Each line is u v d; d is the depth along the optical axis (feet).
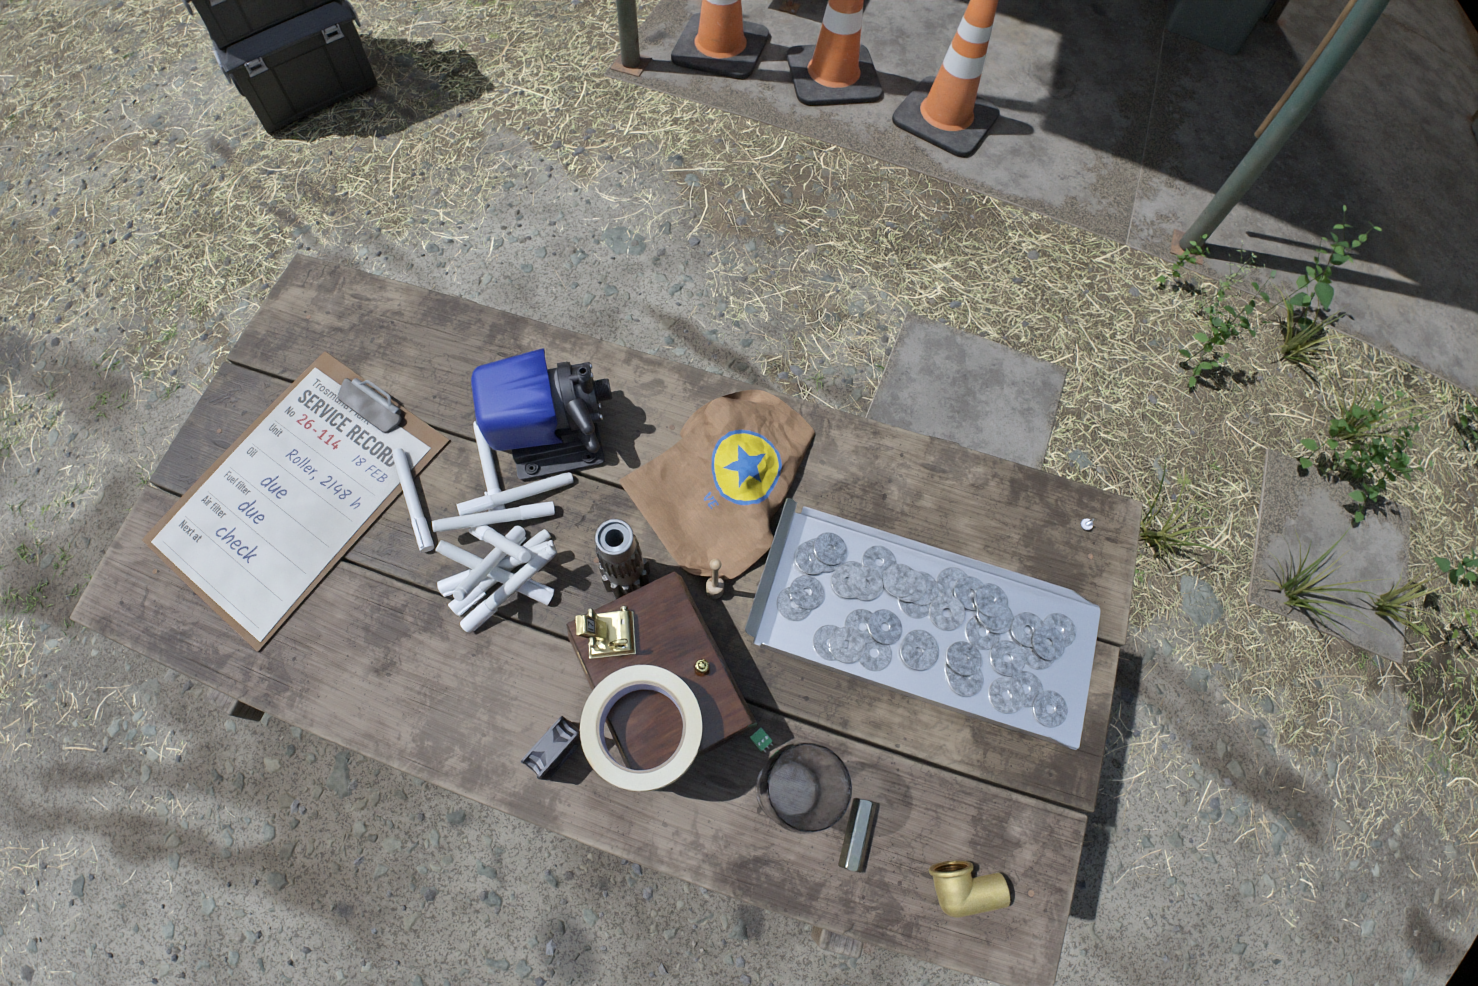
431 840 4.893
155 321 6.501
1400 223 7.185
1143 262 6.857
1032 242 6.916
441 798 5.000
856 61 7.428
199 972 4.501
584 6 8.200
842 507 2.996
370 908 4.713
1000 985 4.571
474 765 2.602
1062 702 2.692
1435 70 8.422
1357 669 5.364
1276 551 5.716
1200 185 7.254
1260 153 5.719
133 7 8.432
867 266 6.774
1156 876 4.819
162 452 5.986
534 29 8.037
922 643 2.763
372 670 2.725
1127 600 2.856
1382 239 7.077
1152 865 4.848
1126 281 6.762
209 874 4.753
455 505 2.982
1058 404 6.215
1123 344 6.487
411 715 2.665
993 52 7.958
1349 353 6.515
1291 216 7.139
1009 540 2.948
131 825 4.852
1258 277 6.806
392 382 3.199
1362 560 5.688
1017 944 2.387
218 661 2.724
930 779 2.600
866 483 3.038
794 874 2.478
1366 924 4.625
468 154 7.275
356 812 4.949
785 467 2.953
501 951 4.636
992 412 6.172
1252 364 6.436
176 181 7.181
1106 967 4.600
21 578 5.535
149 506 2.964
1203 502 5.905
